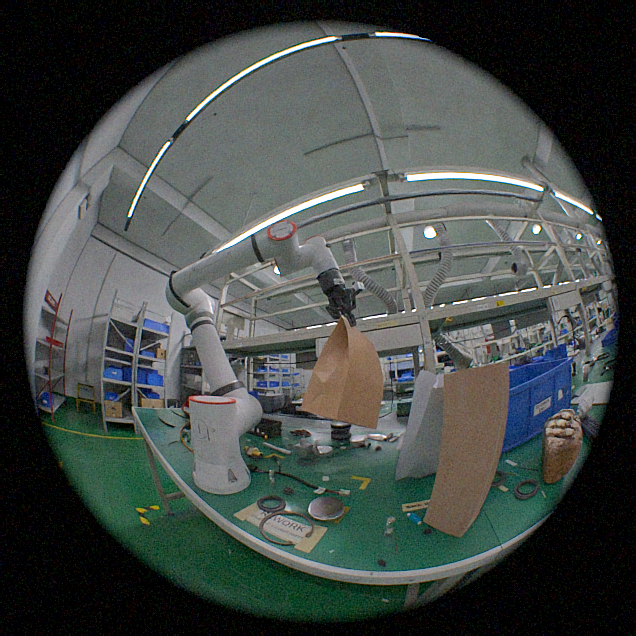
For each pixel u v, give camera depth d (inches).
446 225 94.42
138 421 14.99
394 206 76.49
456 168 18.13
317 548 3.71
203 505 5.55
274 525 5.53
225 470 9.22
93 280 43.76
